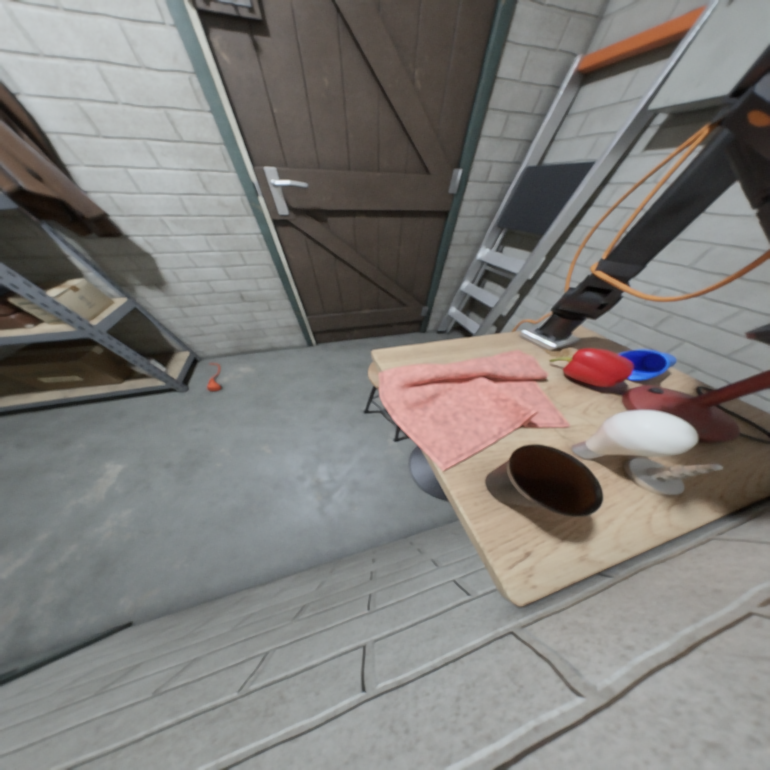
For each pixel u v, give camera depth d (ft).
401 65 2.253
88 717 0.665
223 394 4.047
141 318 3.788
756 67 0.617
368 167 2.886
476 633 0.535
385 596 0.929
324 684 0.513
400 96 2.422
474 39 2.256
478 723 0.334
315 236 3.370
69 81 1.912
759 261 0.600
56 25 1.715
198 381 4.296
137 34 1.817
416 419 0.997
